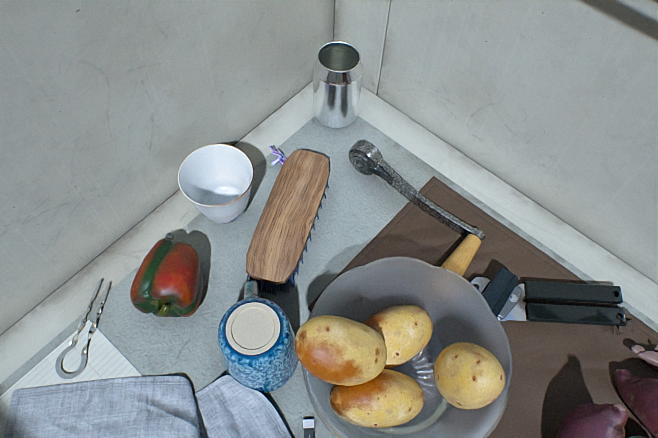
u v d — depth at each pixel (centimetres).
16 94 47.2
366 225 72.6
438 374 56.7
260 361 54.4
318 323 52.2
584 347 65.1
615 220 67.4
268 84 76.2
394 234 72.0
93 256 69.3
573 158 65.5
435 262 70.1
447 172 77.2
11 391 61.4
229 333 55.1
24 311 65.5
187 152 71.3
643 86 53.4
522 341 65.3
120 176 64.0
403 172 76.9
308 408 61.2
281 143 79.0
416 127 80.9
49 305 66.5
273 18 68.2
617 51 52.9
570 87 59.2
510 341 65.3
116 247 70.5
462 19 63.1
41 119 50.7
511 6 57.6
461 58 67.1
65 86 50.5
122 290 67.5
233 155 69.0
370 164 73.6
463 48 65.9
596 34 53.2
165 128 65.0
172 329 65.3
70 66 49.6
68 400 60.9
